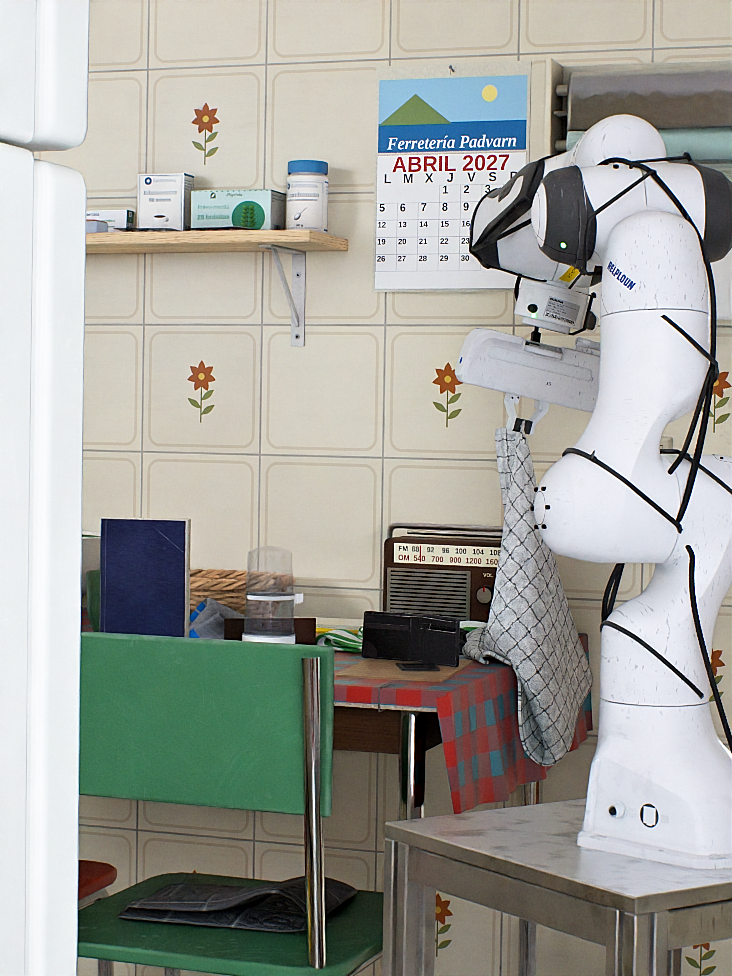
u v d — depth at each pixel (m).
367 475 3.135
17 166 1.028
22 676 1.047
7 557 1.029
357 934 2.444
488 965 3.092
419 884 2.099
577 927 1.893
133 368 3.258
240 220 3.113
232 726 2.313
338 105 3.136
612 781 2.043
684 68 2.919
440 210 3.081
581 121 2.941
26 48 1.033
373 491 3.133
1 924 1.033
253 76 3.180
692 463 2.034
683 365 2.043
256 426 3.192
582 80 2.948
